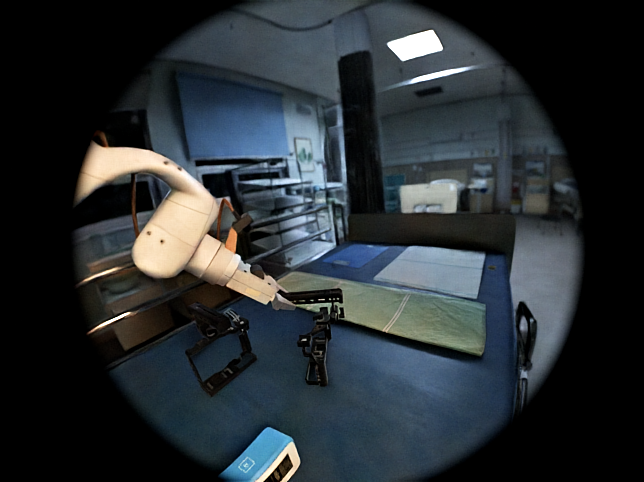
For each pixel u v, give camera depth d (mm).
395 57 2747
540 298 1703
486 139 4776
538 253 2563
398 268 953
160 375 500
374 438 329
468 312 594
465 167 5214
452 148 5269
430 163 5667
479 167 5025
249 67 2606
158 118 2029
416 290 772
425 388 410
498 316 573
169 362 548
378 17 1864
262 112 3007
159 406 406
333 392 427
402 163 6048
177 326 2002
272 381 468
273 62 2583
